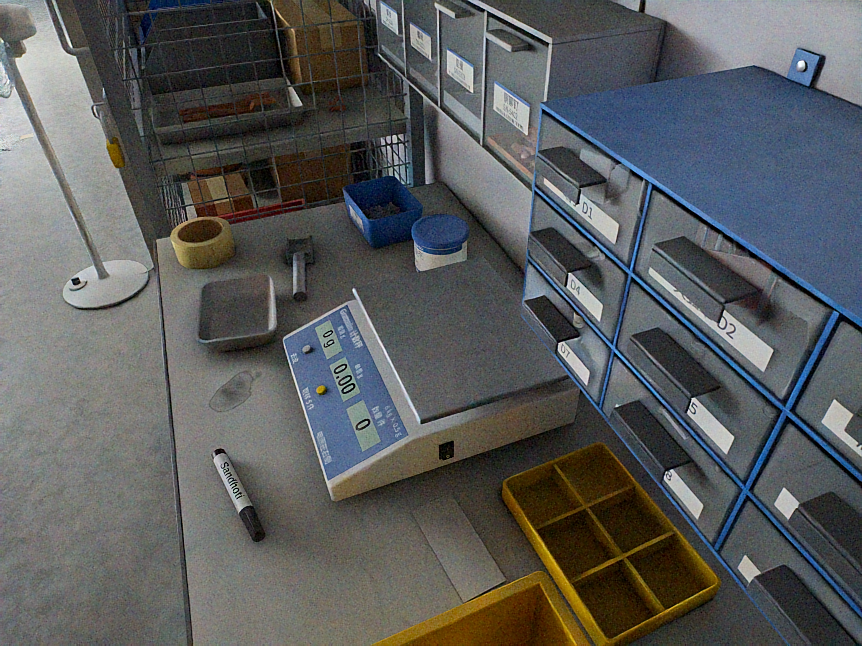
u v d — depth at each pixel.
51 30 5.610
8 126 3.873
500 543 0.679
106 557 1.602
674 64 0.628
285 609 0.628
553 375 0.732
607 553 0.663
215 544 0.686
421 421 0.685
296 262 1.061
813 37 0.484
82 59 1.830
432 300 0.849
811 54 0.484
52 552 1.617
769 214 0.344
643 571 0.647
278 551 0.678
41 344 2.258
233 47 1.467
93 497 1.745
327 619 0.620
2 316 2.391
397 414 0.724
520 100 0.675
